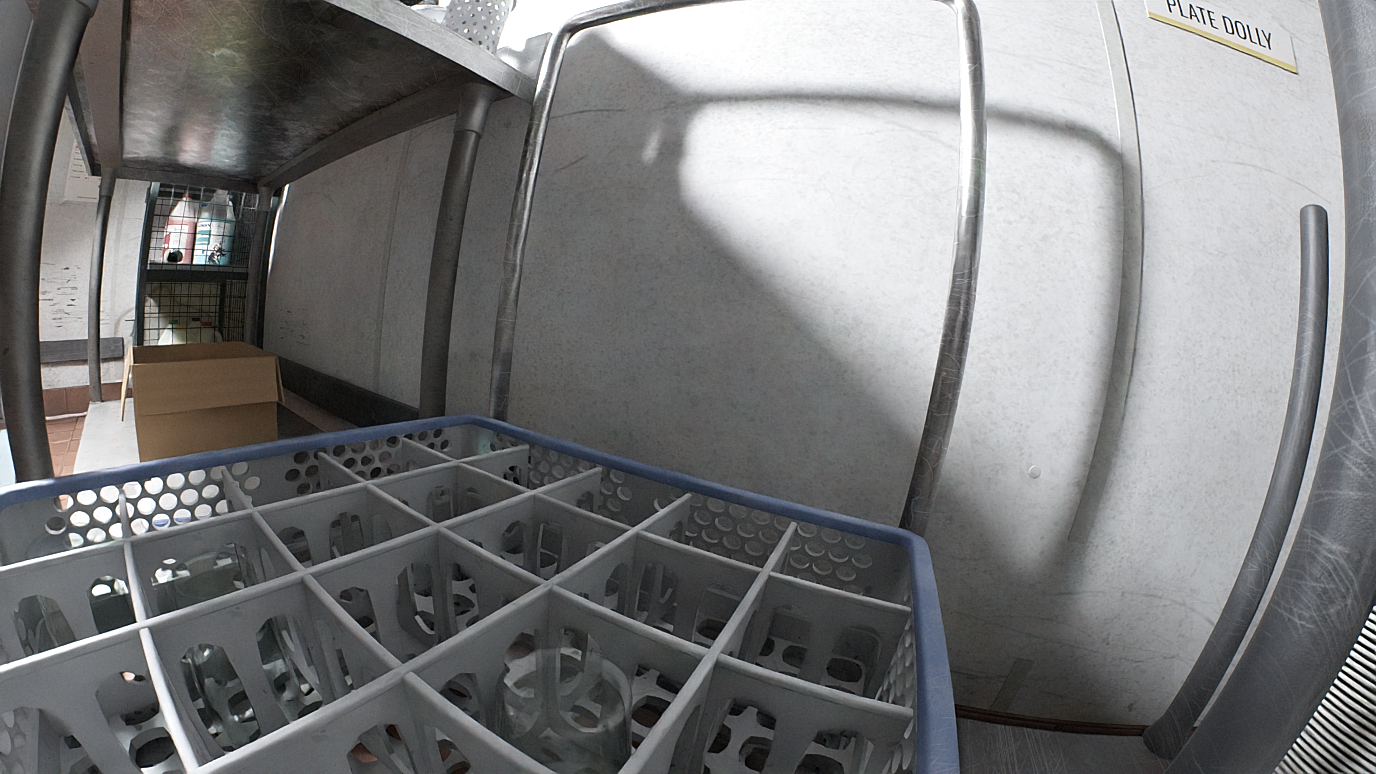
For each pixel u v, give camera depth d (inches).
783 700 7.05
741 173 20.21
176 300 48.67
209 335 44.10
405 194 30.69
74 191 24.54
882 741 6.37
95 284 20.69
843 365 19.37
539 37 22.30
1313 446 8.83
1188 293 12.27
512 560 17.46
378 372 33.49
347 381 36.31
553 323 25.39
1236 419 11.45
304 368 39.40
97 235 19.54
